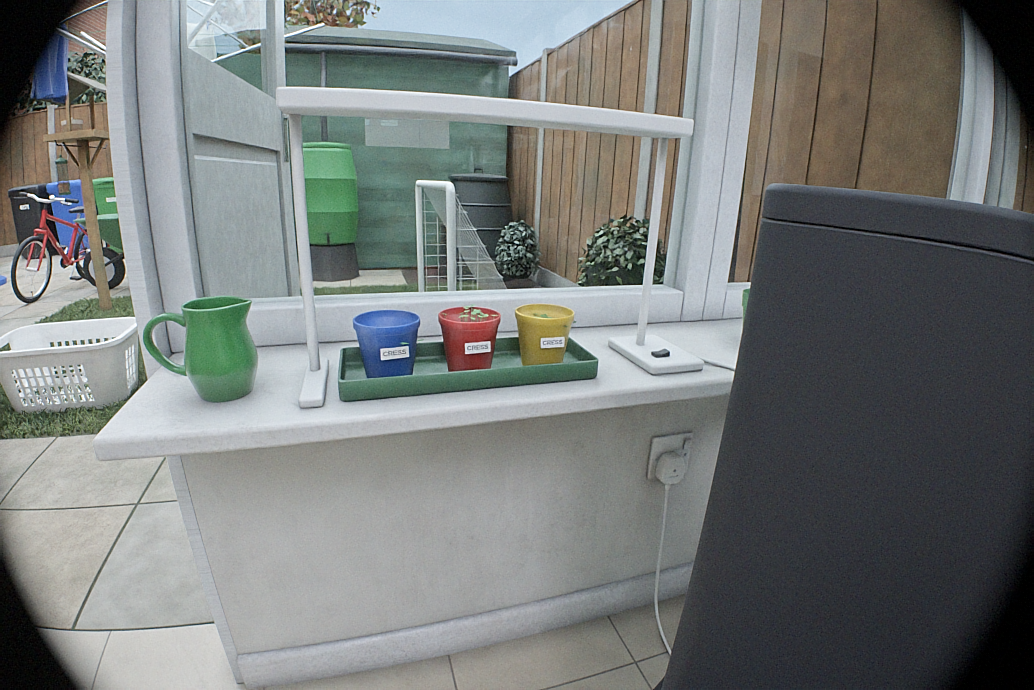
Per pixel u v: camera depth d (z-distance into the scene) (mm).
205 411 465
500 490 794
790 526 285
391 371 530
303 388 500
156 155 536
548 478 817
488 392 537
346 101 436
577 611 927
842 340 246
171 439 420
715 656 342
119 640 797
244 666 737
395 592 796
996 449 199
